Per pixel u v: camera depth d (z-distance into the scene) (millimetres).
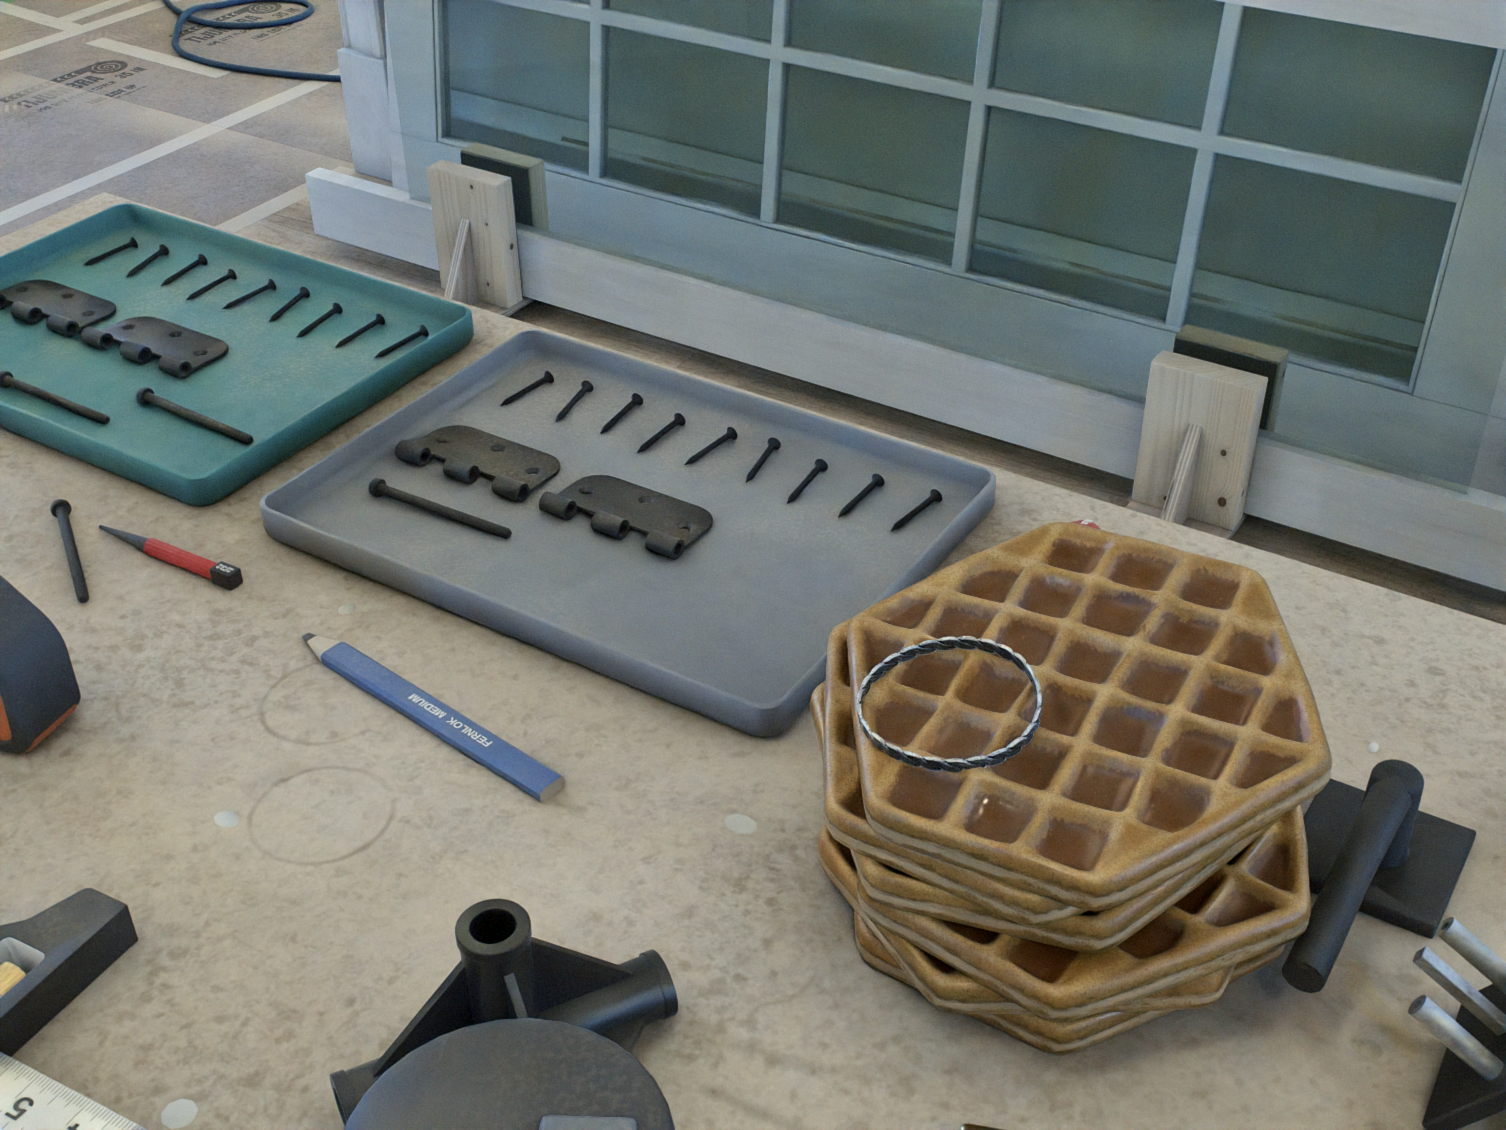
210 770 796
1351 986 688
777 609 885
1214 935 633
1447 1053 651
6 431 1041
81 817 771
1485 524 2116
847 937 711
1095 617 696
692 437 1022
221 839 759
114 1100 648
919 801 637
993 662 678
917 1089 649
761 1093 648
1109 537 723
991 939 645
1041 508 965
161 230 1250
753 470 985
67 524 946
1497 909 720
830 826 659
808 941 709
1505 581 2139
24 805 778
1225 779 619
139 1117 642
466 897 730
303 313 1153
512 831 762
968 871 623
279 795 782
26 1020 666
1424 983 689
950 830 617
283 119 3547
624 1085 439
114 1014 681
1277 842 669
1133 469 2351
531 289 2800
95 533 952
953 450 2492
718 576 908
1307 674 845
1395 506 2169
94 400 1062
